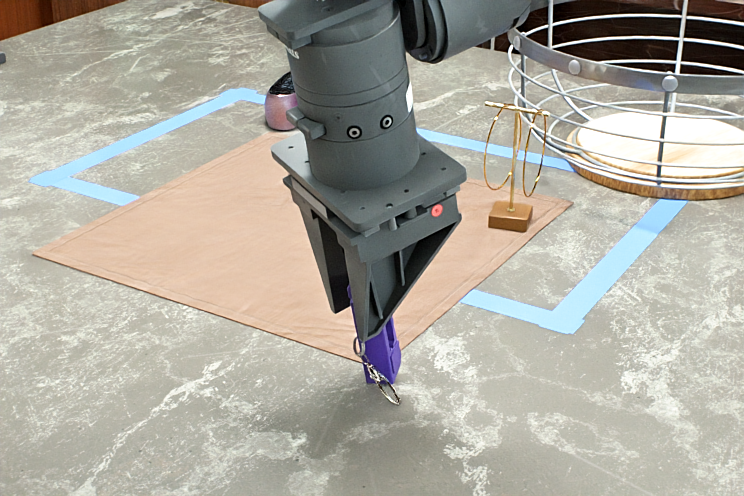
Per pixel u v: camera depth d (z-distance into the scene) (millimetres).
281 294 874
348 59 617
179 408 744
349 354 800
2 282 891
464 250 940
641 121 1151
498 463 696
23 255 931
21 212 1002
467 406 748
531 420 735
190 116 1209
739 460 700
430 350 808
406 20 649
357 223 643
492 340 820
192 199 1024
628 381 775
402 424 730
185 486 675
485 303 866
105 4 2853
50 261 922
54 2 2942
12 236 961
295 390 763
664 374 783
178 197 1028
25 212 1002
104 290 881
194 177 1067
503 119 1208
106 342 815
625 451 707
